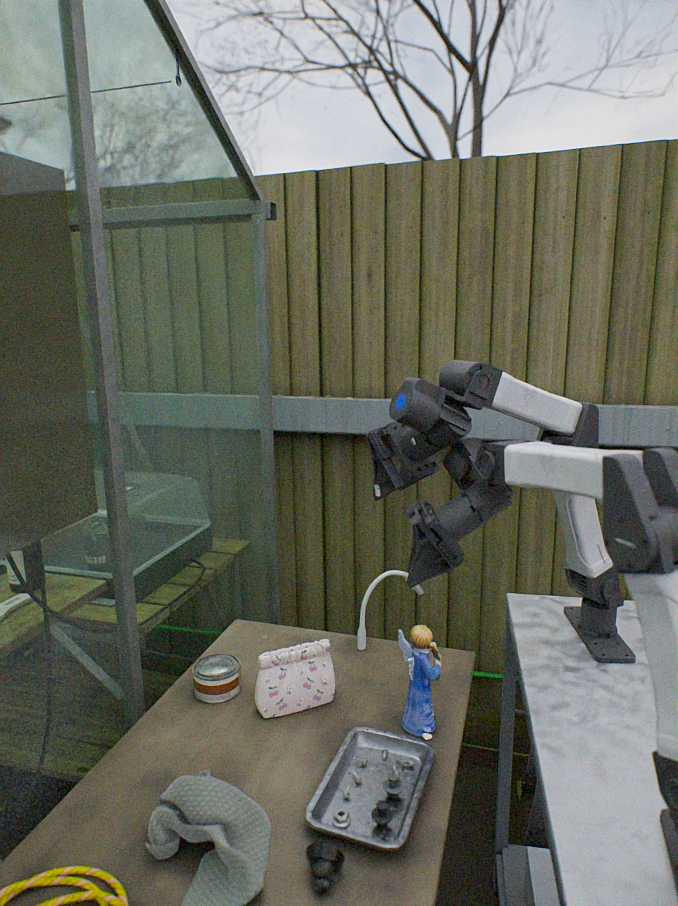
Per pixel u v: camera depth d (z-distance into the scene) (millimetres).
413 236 1786
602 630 1166
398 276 1826
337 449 1991
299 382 1983
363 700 1050
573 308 1712
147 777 882
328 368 1947
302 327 1941
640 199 1609
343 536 2046
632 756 874
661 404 1695
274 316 1959
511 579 1911
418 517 929
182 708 1036
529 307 1746
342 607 2102
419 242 1783
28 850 764
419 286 1812
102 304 973
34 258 868
